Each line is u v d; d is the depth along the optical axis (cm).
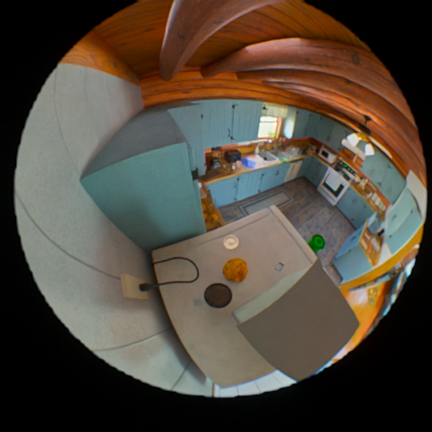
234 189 243.5
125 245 34.4
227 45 54.3
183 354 16.9
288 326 12.4
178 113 89.4
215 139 188.3
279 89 194.2
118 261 25.9
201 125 107.7
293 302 16.5
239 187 246.2
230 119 174.5
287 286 22.4
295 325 12.1
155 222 39.8
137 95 95.5
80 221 16.0
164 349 13.5
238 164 223.3
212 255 47.2
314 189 321.7
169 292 34.7
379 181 130.1
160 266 42.0
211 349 18.3
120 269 24.9
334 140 235.0
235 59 65.8
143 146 27.0
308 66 31.6
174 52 33.9
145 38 23.3
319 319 11.1
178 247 49.0
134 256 37.4
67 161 13.4
